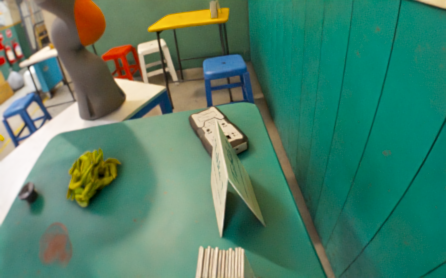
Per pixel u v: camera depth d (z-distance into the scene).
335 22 0.539
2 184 0.363
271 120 1.677
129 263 0.211
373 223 0.471
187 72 2.421
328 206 0.760
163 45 1.919
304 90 0.864
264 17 1.460
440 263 0.260
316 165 0.840
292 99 1.054
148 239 0.247
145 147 0.403
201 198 0.316
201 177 0.351
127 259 0.215
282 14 1.010
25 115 1.018
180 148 0.407
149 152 0.392
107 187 0.310
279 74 1.250
